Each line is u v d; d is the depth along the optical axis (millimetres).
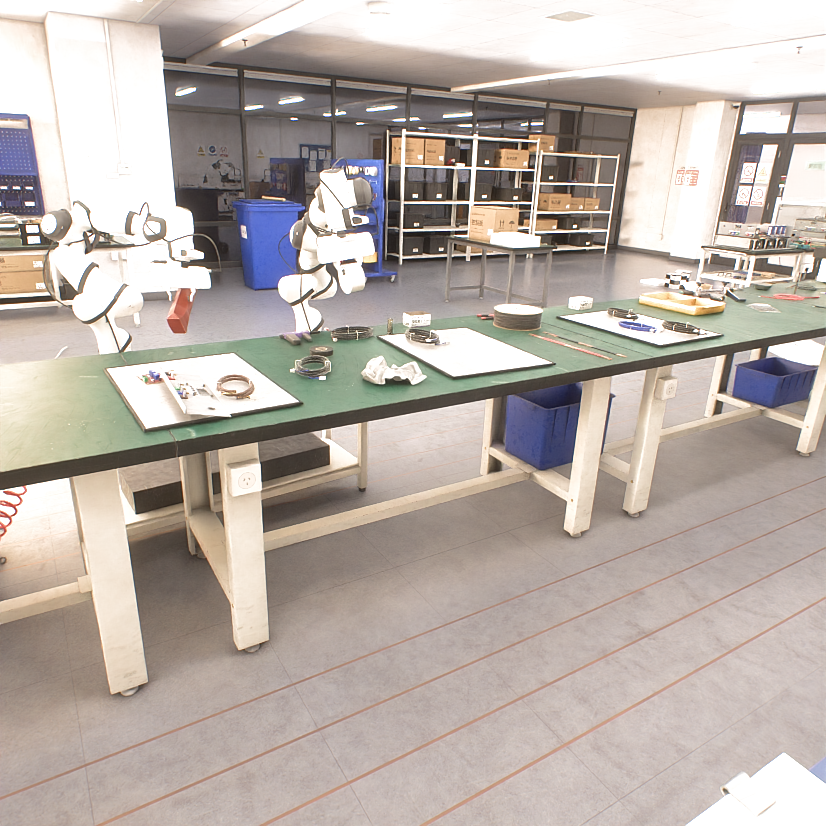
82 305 2212
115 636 1768
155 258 6916
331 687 1908
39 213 6788
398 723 1793
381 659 2024
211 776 1619
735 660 2071
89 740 1707
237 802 1556
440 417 4009
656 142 12218
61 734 1722
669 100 10936
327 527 2394
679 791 1623
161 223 2191
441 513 2893
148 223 2208
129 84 6282
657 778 1656
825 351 3420
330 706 1841
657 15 5187
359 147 11421
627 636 2162
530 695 1905
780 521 2926
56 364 2152
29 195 6680
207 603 2252
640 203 12742
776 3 4711
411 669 1988
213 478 2654
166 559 2491
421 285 8493
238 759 1668
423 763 1675
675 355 2550
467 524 2811
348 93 11506
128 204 6615
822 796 792
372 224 8248
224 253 10802
